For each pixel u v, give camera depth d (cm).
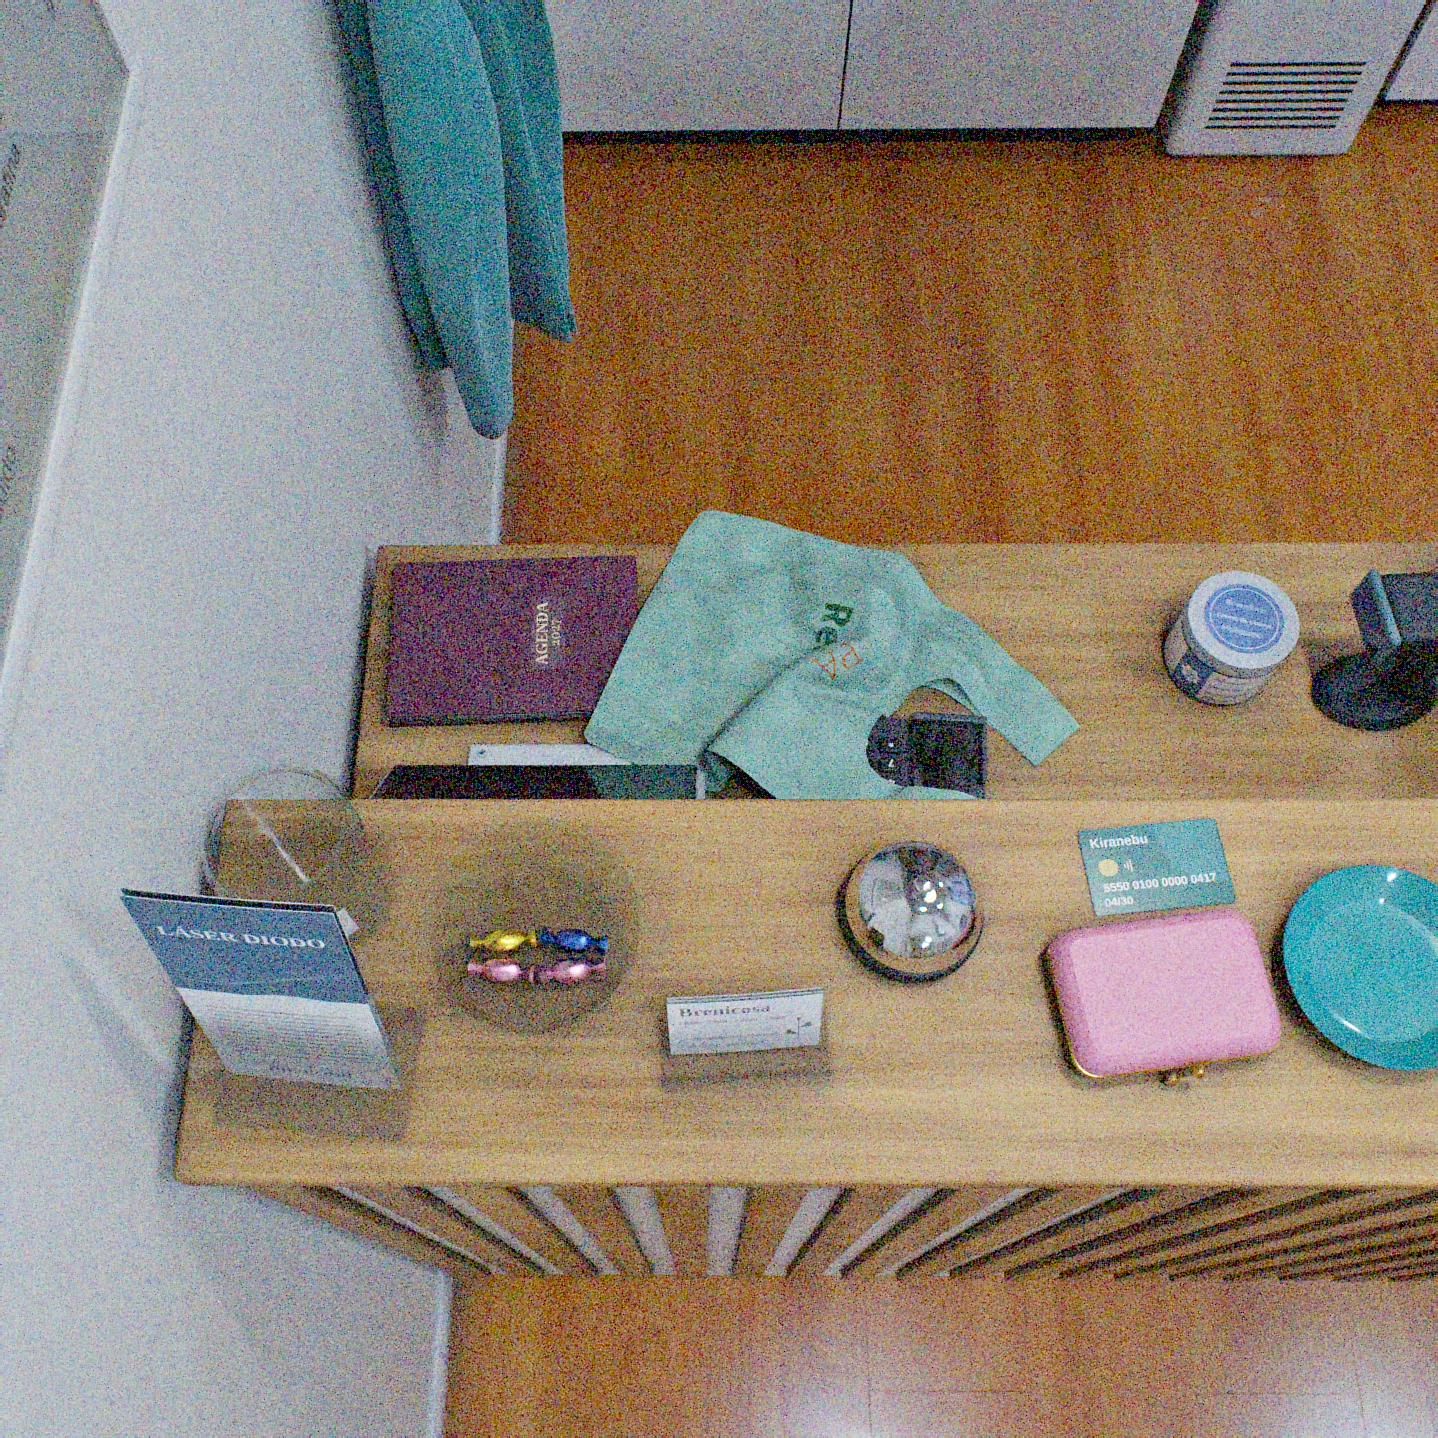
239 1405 99.8
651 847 90.7
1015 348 234.4
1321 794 124.5
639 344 235.8
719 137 251.4
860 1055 85.4
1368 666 127.9
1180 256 241.5
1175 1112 83.8
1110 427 228.1
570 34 225.7
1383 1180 82.2
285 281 111.1
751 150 252.1
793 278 240.7
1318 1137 83.2
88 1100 75.5
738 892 89.5
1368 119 253.0
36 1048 69.7
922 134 250.6
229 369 98.0
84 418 75.1
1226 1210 99.2
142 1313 82.7
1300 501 222.2
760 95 236.3
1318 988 86.1
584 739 127.4
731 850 90.6
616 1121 84.1
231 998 76.3
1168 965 84.3
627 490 224.6
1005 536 220.4
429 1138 83.8
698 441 228.1
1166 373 232.1
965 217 245.4
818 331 236.3
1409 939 87.2
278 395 109.2
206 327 93.5
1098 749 126.4
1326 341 234.1
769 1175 82.7
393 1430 148.7
